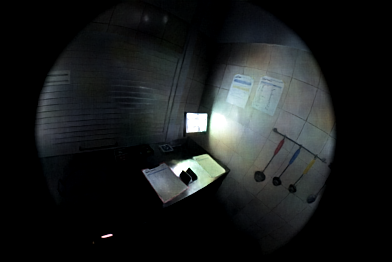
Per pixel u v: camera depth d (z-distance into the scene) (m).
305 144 0.507
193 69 0.999
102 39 0.423
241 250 0.649
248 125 0.866
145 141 1.030
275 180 0.641
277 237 0.575
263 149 0.774
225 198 1.091
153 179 0.704
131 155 0.856
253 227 0.797
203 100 1.242
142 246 0.762
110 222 0.362
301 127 0.526
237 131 0.956
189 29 0.726
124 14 0.413
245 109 0.872
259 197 0.789
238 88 0.893
